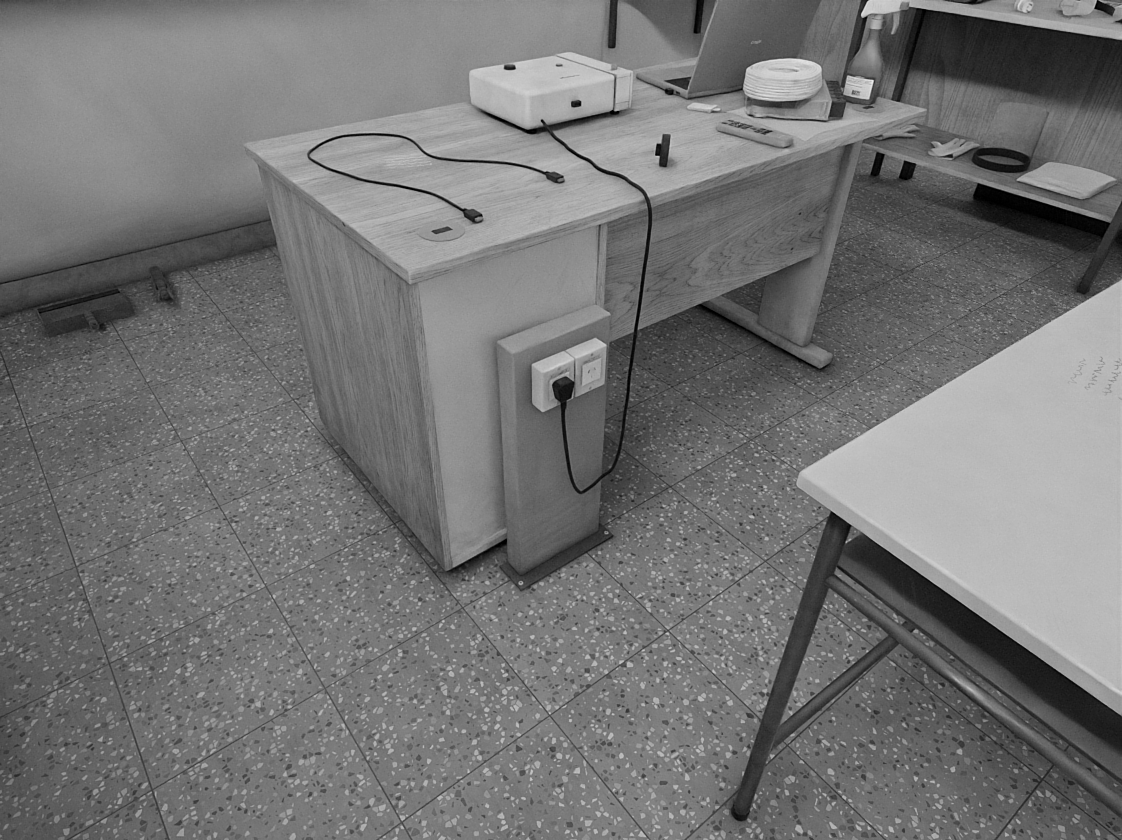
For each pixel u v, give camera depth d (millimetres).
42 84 2202
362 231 1209
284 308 2486
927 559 676
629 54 3464
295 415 2033
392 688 1391
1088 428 828
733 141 1590
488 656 1447
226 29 2417
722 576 1611
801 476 766
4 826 1197
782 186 1823
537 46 3145
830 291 2633
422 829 1197
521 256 1281
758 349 2329
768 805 1234
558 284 1371
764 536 1705
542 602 1550
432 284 1194
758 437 1987
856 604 816
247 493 1792
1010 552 683
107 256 2530
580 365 1315
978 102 3129
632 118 1710
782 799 1242
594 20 3256
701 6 3555
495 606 1540
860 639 1491
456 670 1422
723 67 1812
